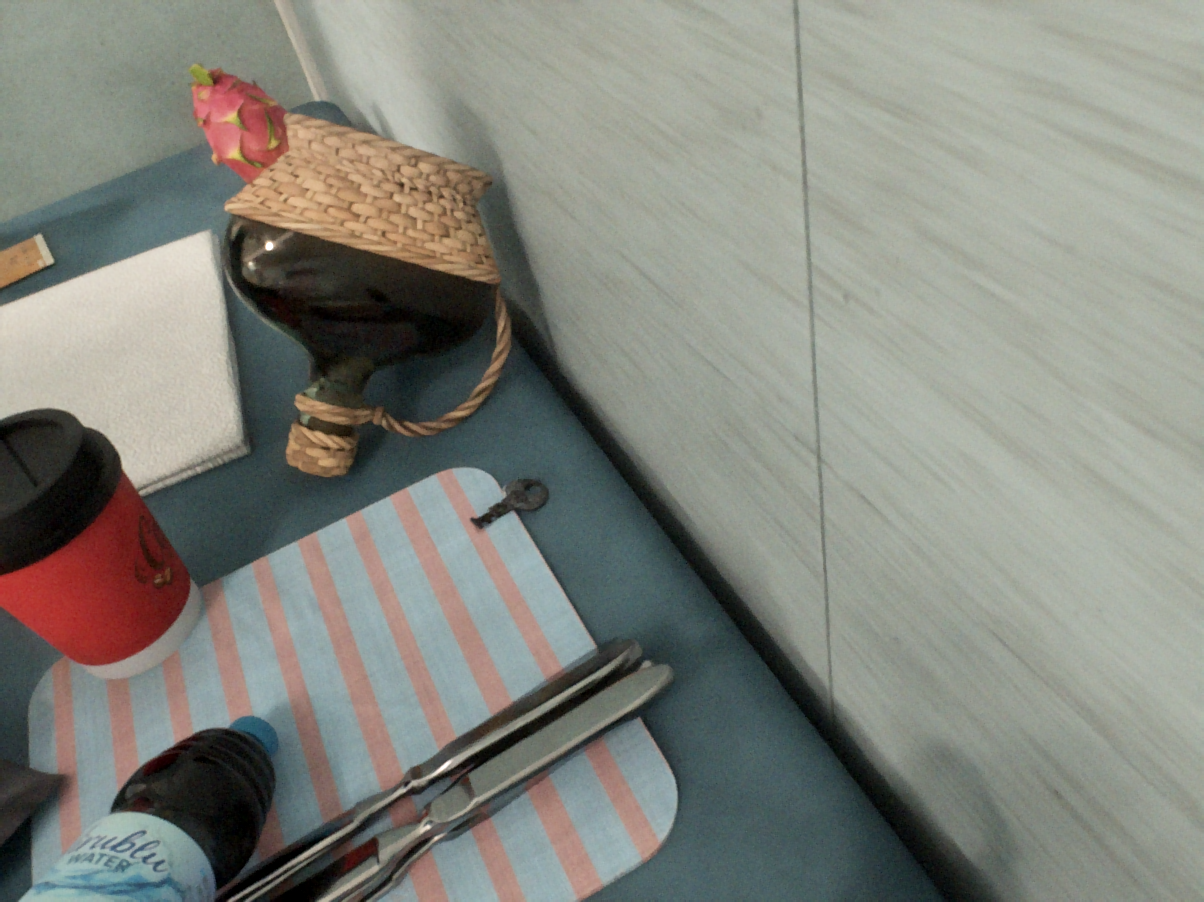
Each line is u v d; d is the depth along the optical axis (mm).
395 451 574
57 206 927
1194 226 150
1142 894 258
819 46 219
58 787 448
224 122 812
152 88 1137
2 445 441
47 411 450
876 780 425
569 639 449
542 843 383
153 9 1096
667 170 330
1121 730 232
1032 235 184
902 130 205
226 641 491
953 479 251
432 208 515
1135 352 173
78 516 418
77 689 488
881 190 222
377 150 497
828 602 378
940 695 320
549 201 486
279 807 418
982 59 175
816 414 312
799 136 244
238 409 617
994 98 177
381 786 415
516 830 389
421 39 585
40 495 406
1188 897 238
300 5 1051
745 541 442
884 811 435
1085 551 213
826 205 247
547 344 653
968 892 382
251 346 686
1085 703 241
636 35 304
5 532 404
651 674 386
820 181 244
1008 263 194
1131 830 248
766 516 399
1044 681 255
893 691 358
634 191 369
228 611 505
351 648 471
